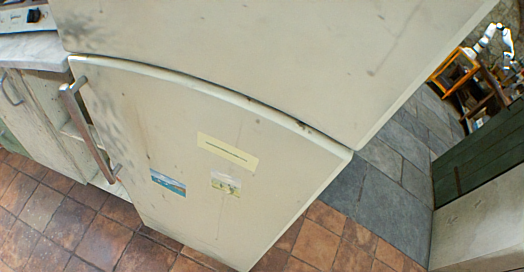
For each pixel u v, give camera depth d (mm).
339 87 209
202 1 153
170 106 329
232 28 181
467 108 2230
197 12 167
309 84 221
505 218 880
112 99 343
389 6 104
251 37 187
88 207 1066
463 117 2139
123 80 293
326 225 1316
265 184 439
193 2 155
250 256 851
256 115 295
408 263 1400
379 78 178
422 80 155
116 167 574
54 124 590
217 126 342
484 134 1088
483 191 1089
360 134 254
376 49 150
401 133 1719
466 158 1280
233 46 204
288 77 223
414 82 161
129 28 195
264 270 1185
